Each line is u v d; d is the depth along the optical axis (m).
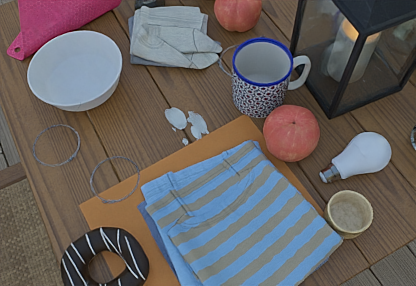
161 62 0.737
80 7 0.764
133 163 0.664
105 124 0.700
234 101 0.693
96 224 0.618
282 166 0.652
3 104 0.727
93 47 0.729
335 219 0.603
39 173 0.662
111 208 0.629
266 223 0.583
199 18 0.771
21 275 0.883
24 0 0.727
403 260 1.305
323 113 0.696
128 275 0.548
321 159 0.656
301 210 0.581
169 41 0.745
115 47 0.695
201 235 0.581
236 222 0.587
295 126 0.602
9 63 0.770
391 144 0.664
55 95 0.704
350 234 0.567
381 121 0.685
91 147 0.681
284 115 0.610
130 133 0.690
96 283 0.558
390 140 0.668
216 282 0.541
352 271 0.575
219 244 0.574
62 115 0.712
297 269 0.548
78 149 0.678
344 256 0.585
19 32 0.805
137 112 0.709
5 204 0.960
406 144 0.663
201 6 0.821
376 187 0.631
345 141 0.670
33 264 0.893
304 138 0.598
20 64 0.768
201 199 0.622
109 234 0.576
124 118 0.705
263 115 0.683
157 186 0.635
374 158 0.597
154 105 0.715
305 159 0.657
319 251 0.550
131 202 0.632
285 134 0.598
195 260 0.551
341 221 0.602
